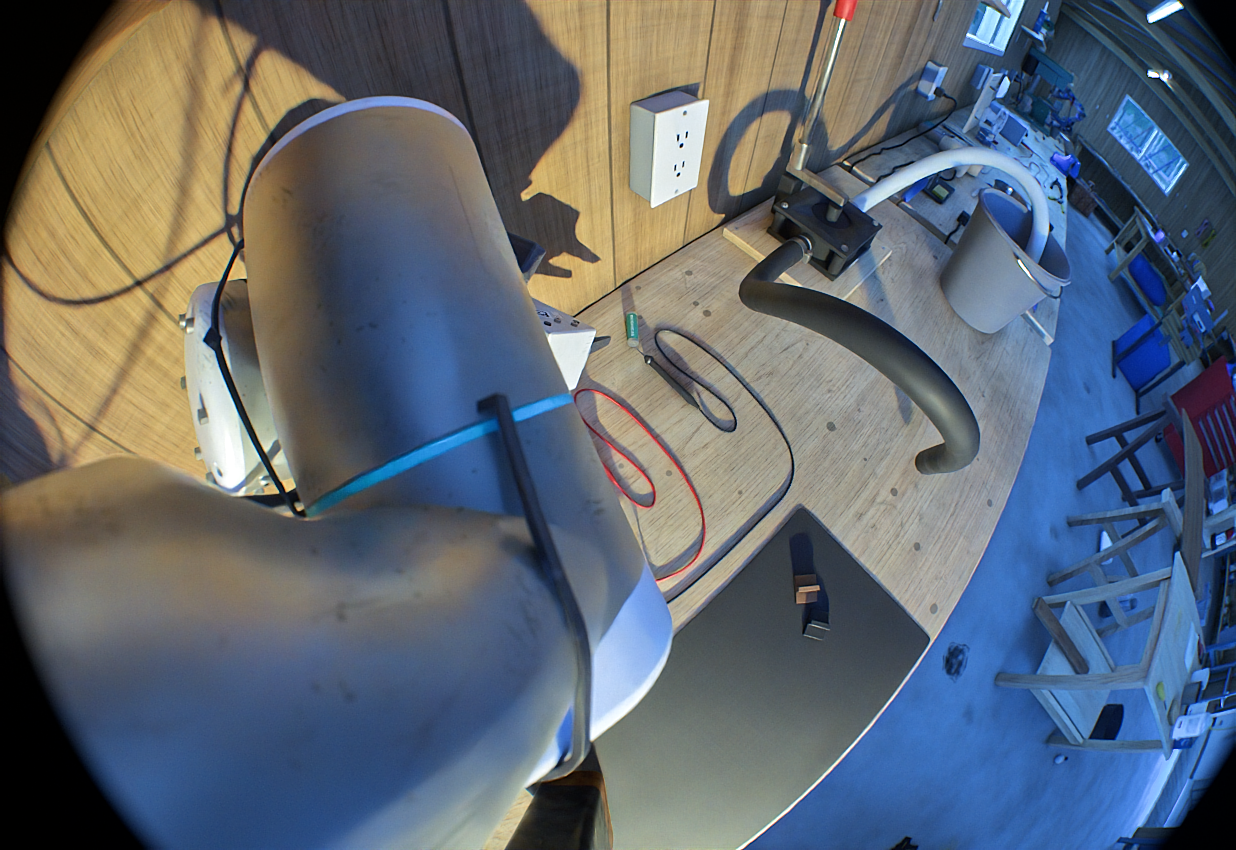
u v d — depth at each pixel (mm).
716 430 499
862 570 427
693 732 347
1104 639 1019
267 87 119
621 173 422
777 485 472
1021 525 1329
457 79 219
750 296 410
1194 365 2174
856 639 392
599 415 501
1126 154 2250
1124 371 1787
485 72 229
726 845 278
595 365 531
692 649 388
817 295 314
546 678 65
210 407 91
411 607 51
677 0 268
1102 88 1945
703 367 536
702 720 353
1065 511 1351
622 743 339
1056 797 639
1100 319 2041
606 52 281
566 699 72
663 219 544
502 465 93
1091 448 1511
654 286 592
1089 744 585
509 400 99
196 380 92
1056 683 722
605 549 108
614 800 306
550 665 68
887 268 648
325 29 120
